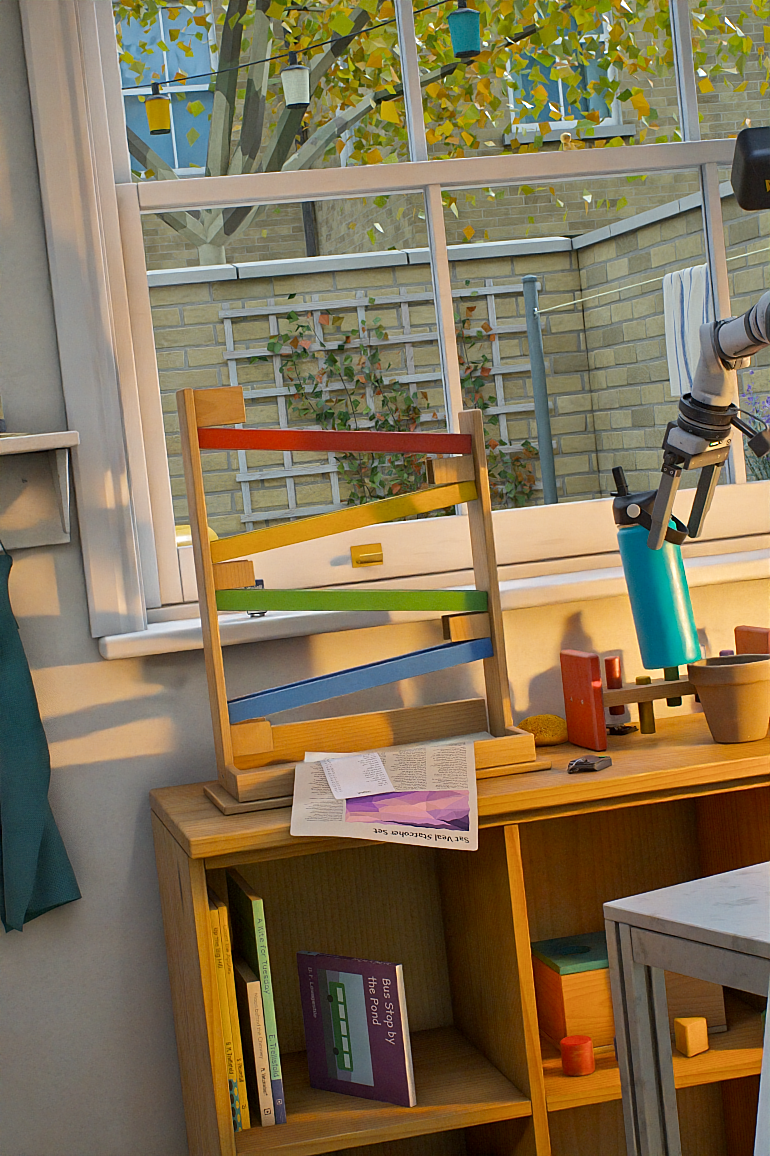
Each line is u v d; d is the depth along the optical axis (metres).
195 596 2.831
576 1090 2.444
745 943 1.907
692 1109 2.850
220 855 2.309
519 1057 2.454
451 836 2.325
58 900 2.627
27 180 2.629
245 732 2.518
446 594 2.567
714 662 2.618
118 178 2.835
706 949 1.961
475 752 2.478
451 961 2.735
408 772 2.420
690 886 2.128
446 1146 2.773
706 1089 2.853
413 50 2.924
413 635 2.768
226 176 2.817
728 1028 2.624
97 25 2.820
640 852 2.817
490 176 2.899
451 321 2.900
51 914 2.675
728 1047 2.547
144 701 2.691
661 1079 2.085
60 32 2.617
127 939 2.699
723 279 2.987
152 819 2.656
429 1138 2.767
